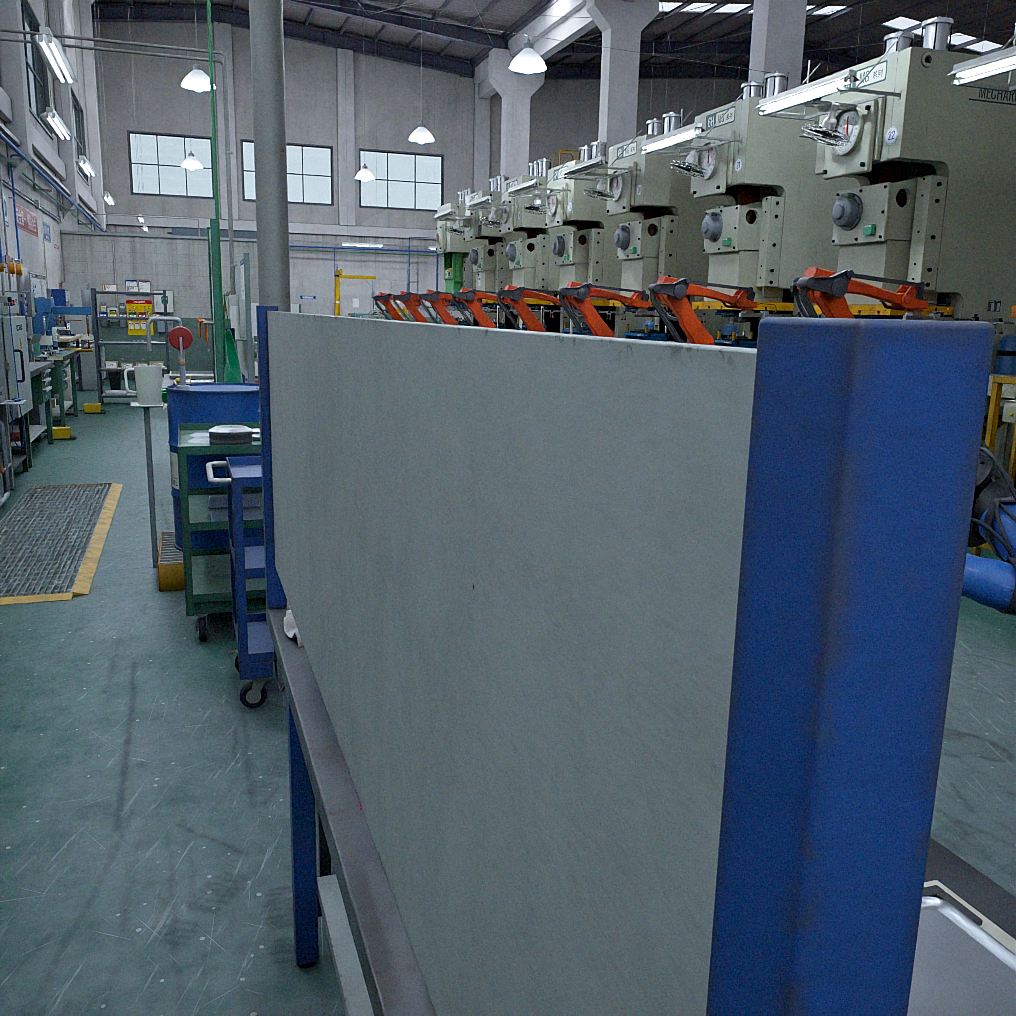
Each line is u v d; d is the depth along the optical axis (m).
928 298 8.608
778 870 0.244
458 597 0.596
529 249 17.502
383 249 29.826
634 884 0.369
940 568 0.227
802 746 0.232
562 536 0.423
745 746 0.256
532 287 17.419
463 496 0.574
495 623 0.524
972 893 1.029
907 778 0.238
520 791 0.497
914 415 0.215
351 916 0.993
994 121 8.233
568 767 0.430
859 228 8.650
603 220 14.816
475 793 0.580
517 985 0.518
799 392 0.226
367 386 0.858
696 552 0.311
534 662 0.467
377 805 0.913
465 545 0.575
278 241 2.350
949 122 8.084
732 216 10.616
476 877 0.587
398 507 0.755
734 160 10.351
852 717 0.228
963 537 0.228
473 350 0.539
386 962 0.900
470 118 30.295
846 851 0.236
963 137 8.162
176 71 27.286
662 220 12.695
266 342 1.832
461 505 0.579
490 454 0.518
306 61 28.363
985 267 8.527
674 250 12.714
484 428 0.526
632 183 12.578
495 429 0.508
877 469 0.215
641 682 0.355
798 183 10.422
